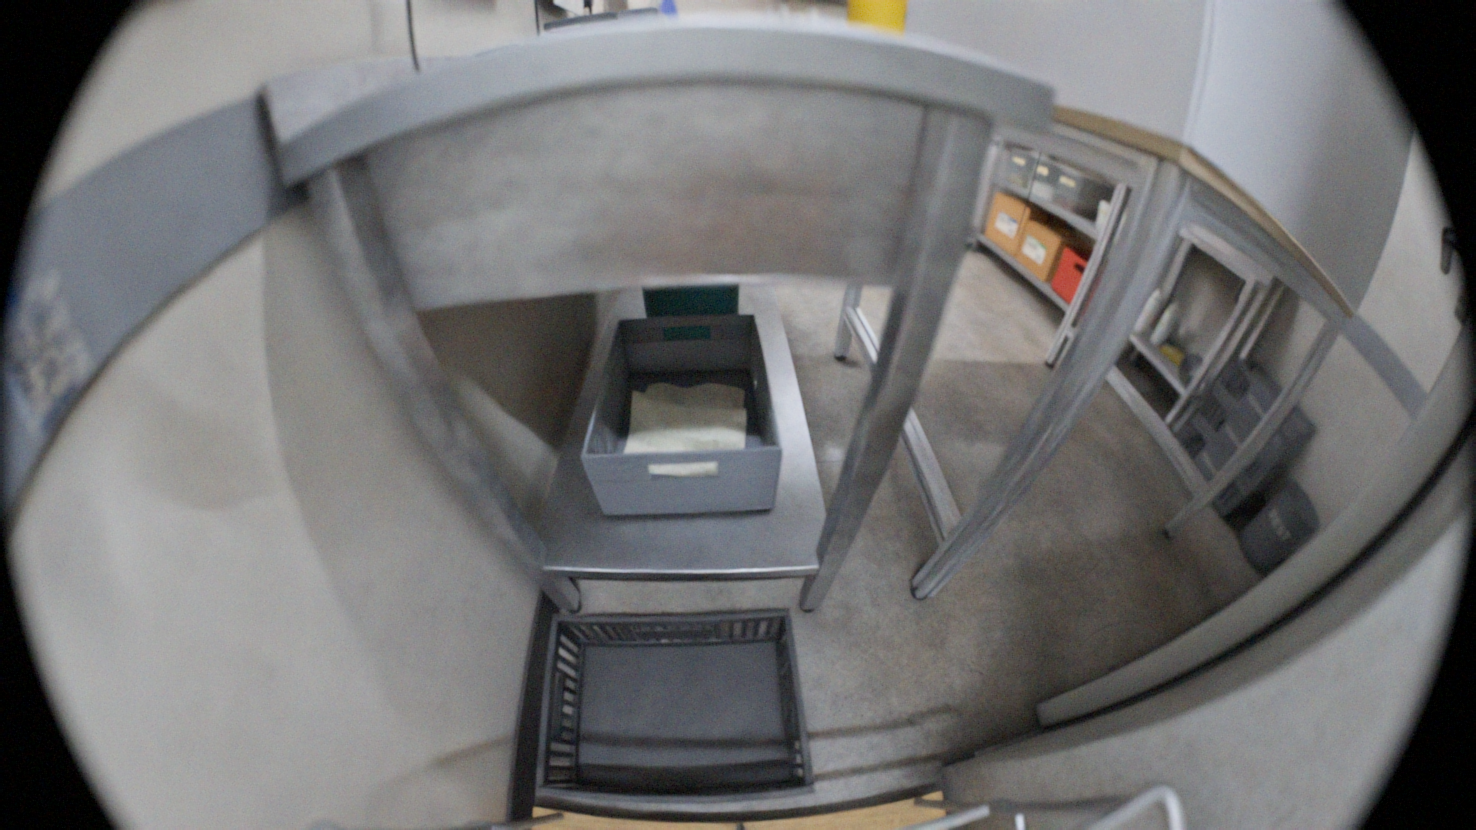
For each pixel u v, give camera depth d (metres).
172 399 0.107
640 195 0.283
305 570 0.226
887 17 0.309
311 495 0.245
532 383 0.750
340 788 0.176
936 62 0.176
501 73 0.170
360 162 0.216
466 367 0.520
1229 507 0.851
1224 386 0.887
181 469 0.114
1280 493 0.641
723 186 0.282
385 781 0.235
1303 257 0.197
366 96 0.154
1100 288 0.334
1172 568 0.795
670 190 0.282
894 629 0.780
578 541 0.673
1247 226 0.210
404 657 0.333
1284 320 0.680
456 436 0.413
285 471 0.217
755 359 0.875
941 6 0.445
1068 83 0.277
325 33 0.144
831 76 0.189
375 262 0.264
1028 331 1.706
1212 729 0.135
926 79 0.185
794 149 0.263
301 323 0.231
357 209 0.228
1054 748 0.337
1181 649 0.319
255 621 0.159
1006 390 1.364
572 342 0.974
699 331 1.070
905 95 0.195
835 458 1.123
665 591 0.845
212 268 0.128
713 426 0.772
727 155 0.265
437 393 0.376
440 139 0.226
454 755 0.364
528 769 0.525
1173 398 1.349
